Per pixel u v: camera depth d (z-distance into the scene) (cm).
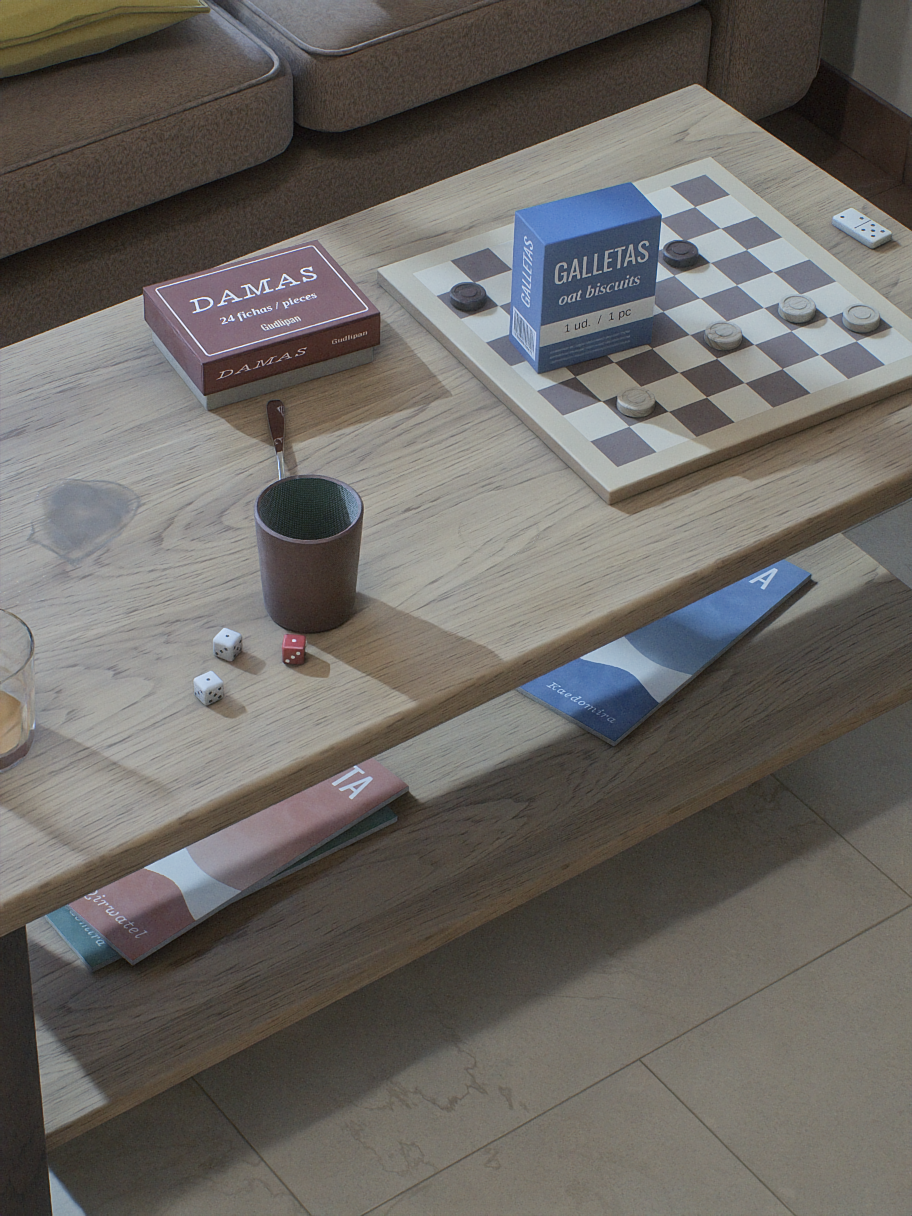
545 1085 244.8
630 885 261.5
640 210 233.7
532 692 255.0
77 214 272.2
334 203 295.1
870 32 339.5
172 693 211.5
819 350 241.2
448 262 248.8
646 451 231.0
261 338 234.3
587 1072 245.9
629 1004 251.4
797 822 267.8
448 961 254.4
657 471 229.2
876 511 232.3
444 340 241.9
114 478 229.0
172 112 273.8
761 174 262.4
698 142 265.9
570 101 307.3
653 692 255.5
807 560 269.8
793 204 259.1
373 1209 235.2
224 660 214.2
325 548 210.8
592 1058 247.0
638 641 260.2
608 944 256.4
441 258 249.2
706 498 229.2
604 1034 249.0
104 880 200.9
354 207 297.0
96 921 233.5
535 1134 241.0
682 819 247.6
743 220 254.6
